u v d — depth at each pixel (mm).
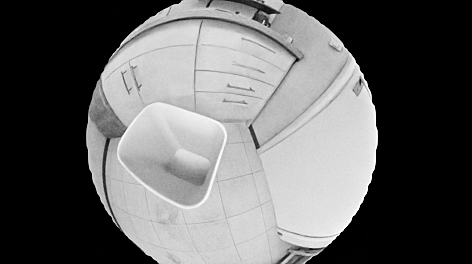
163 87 345
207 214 469
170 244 186
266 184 718
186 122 331
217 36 201
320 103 265
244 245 348
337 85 141
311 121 344
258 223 498
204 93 484
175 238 254
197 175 587
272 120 647
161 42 129
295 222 332
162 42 132
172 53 208
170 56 217
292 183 461
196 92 460
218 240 353
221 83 449
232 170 710
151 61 184
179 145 590
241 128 976
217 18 107
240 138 902
